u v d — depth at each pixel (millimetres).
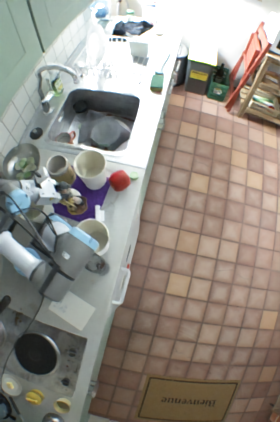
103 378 1523
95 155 912
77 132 1266
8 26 331
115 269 898
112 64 1174
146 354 1587
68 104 1186
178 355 1581
